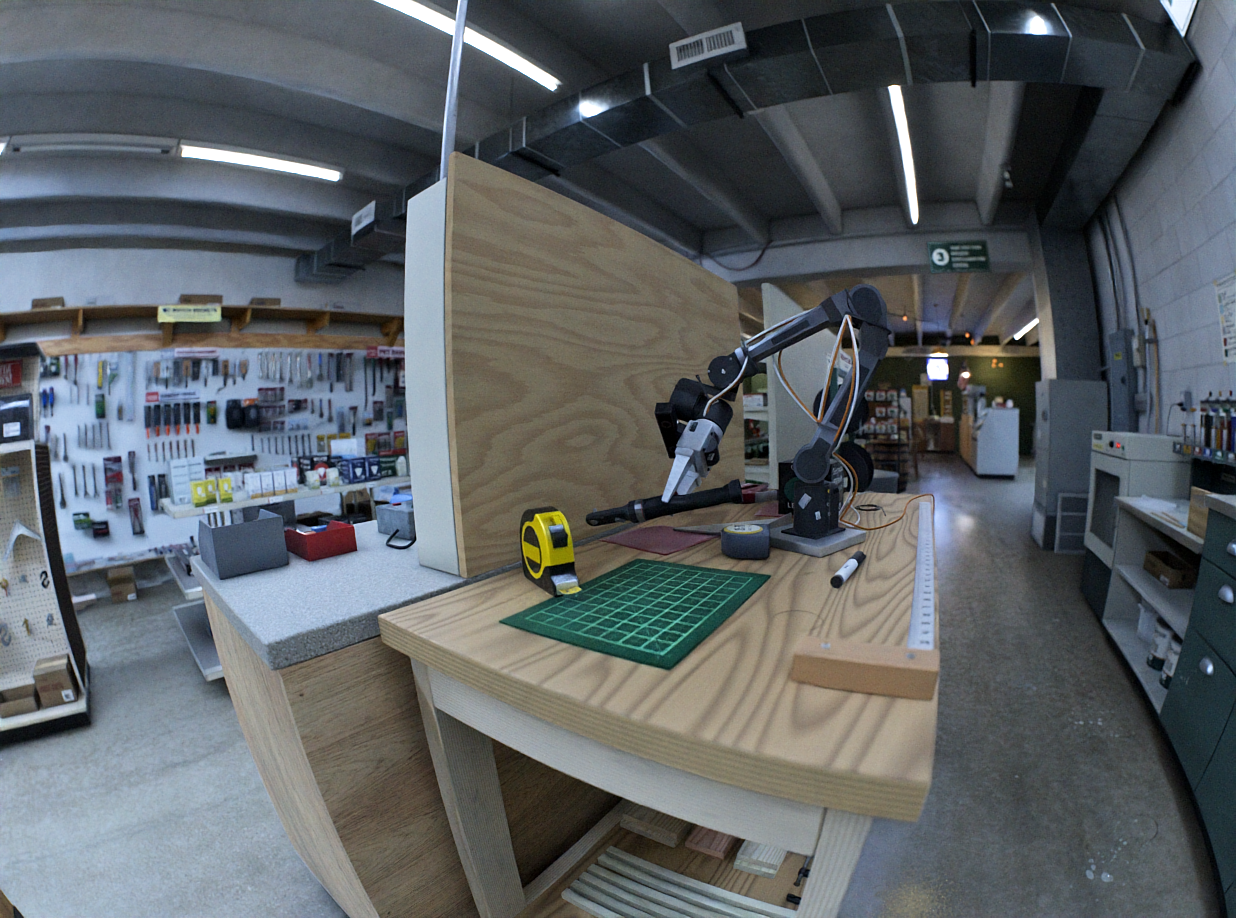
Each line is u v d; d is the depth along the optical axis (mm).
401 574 750
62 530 2471
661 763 351
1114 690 1228
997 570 2904
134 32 854
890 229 4251
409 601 641
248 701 677
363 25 1684
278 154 2337
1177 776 628
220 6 1121
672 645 482
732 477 1584
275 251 4122
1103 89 1011
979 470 7139
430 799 649
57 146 1077
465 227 691
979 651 1897
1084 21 730
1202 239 984
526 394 821
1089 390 2783
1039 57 1048
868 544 798
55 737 975
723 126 3105
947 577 2939
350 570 767
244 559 719
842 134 3015
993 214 3335
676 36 2089
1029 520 4127
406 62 2104
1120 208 1863
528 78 2468
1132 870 457
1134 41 596
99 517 2798
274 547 768
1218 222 793
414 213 723
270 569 756
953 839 905
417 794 630
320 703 521
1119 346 2265
